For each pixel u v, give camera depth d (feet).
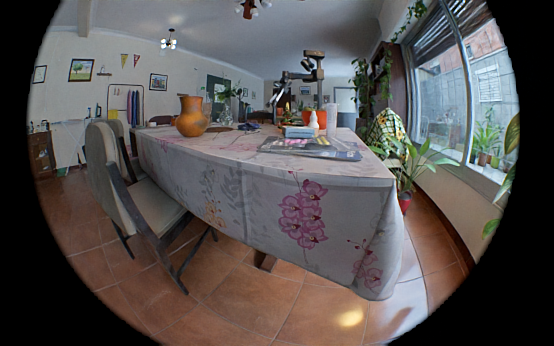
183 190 1.362
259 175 0.884
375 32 6.605
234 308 0.799
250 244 0.991
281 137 1.697
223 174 1.021
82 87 2.628
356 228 0.604
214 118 14.253
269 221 0.910
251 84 20.469
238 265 1.770
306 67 3.783
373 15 4.956
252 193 0.923
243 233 1.023
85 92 2.916
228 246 2.248
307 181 0.764
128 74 5.789
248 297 1.067
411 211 2.392
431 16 1.590
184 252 1.771
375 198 0.595
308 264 0.715
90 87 3.225
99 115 3.843
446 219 1.128
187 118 1.702
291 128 1.664
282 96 23.278
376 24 5.721
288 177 0.801
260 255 2.085
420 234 1.442
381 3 3.693
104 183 0.654
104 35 3.092
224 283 1.291
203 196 1.178
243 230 1.021
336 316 0.525
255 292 1.187
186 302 0.646
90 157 0.708
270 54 12.872
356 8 4.921
